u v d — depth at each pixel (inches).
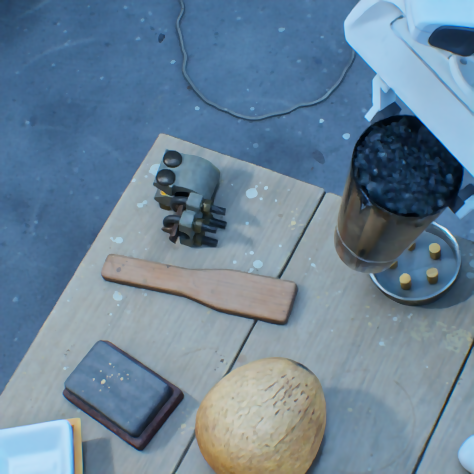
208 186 50.06
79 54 98.96
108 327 49.58
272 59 95.06
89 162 93.74
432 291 47.50
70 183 93.15
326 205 50.36
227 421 42.17
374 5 33.16
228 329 48.52
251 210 50.90
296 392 42.83
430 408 45.44
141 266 49.94
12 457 46.63
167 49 97.49
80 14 100.95
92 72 97.83
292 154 90.60
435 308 47.29
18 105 97.67
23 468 46.26
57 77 98.27
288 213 50.50
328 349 47.33
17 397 48.87
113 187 92.23
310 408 42.93
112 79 97.11
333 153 89.97
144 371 46.88
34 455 46.54
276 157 90.74
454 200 35.20
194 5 99.10
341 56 93.95
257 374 43.15
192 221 48.92
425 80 33.44
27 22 101.64
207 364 47.98
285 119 92.19
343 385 46.52
